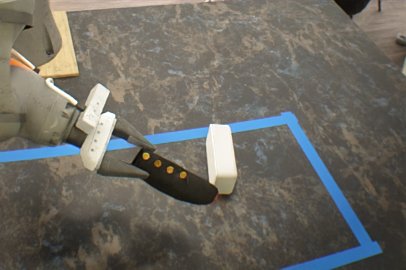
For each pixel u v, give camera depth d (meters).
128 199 1.001
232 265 0.889
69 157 1.080
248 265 0.891
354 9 2.397
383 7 3.435
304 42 1.542
